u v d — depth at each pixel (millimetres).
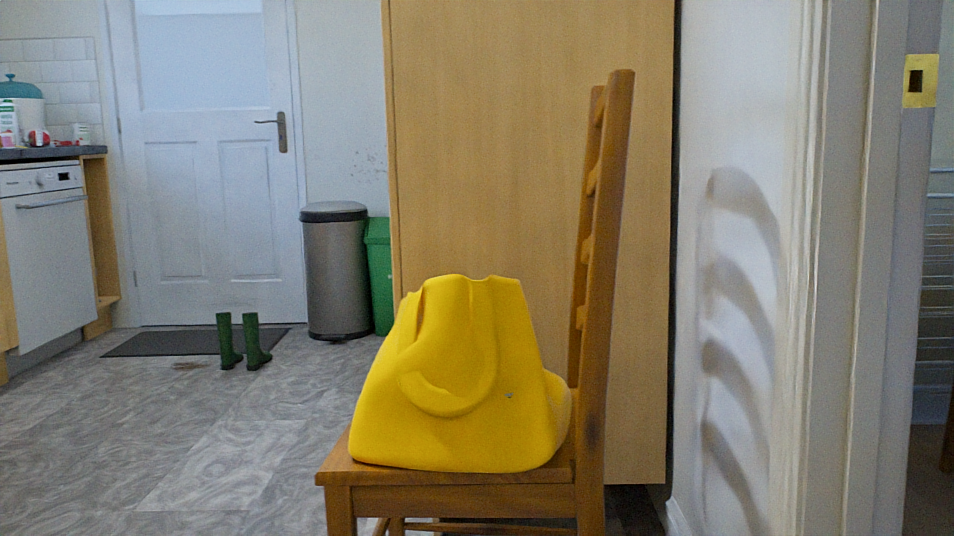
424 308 1116
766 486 1095
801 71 905
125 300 3791
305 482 2051
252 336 3024
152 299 3787
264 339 3502
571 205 1565
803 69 893
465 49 1515
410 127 1544
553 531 1508
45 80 3604
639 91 1522
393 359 1112
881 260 895
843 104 877
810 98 891
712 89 1313
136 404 2696
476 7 1501
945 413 2336
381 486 1115
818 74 877
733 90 1202
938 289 2243
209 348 3376
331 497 1112
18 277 2966
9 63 3594
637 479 1666
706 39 1342
